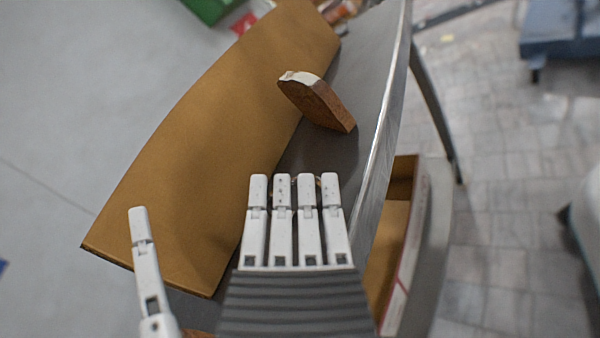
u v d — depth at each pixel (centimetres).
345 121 24.1
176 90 71.8
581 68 65.4
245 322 8.7
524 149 72.6
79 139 50.5
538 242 54.2
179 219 22.9
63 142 47.4
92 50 52.2
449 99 118.2
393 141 23.8
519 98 84.1
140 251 12.2
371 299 67.5
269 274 11.4
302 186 17.6
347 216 18.7
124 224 18.9
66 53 47.1
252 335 8.1
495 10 125.8
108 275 52.6
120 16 57.2
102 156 54.9
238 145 28.7
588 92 60.0
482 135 91.3
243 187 28.8
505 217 66.8
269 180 31.8
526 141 73.3
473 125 97.7
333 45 45.2
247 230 15.3
